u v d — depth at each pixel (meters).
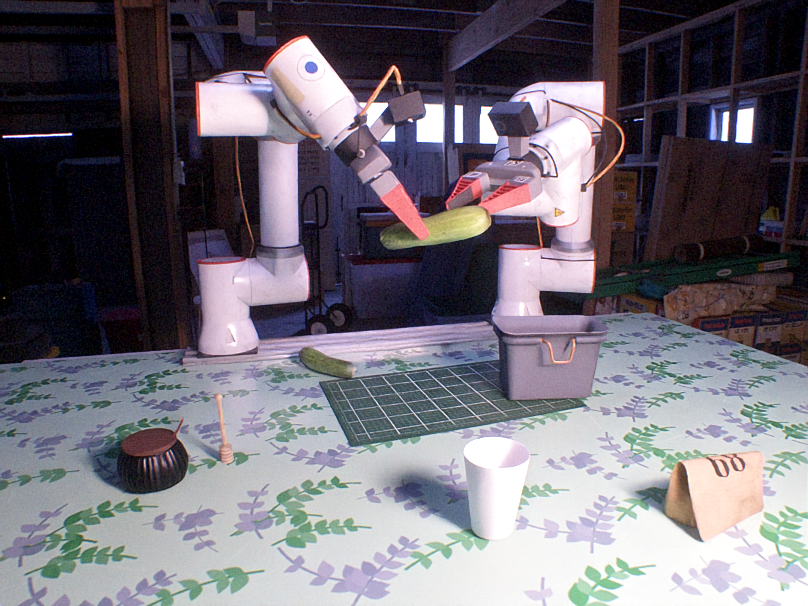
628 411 0.938
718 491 0.580
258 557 0.564
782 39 4.385
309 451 0.811
